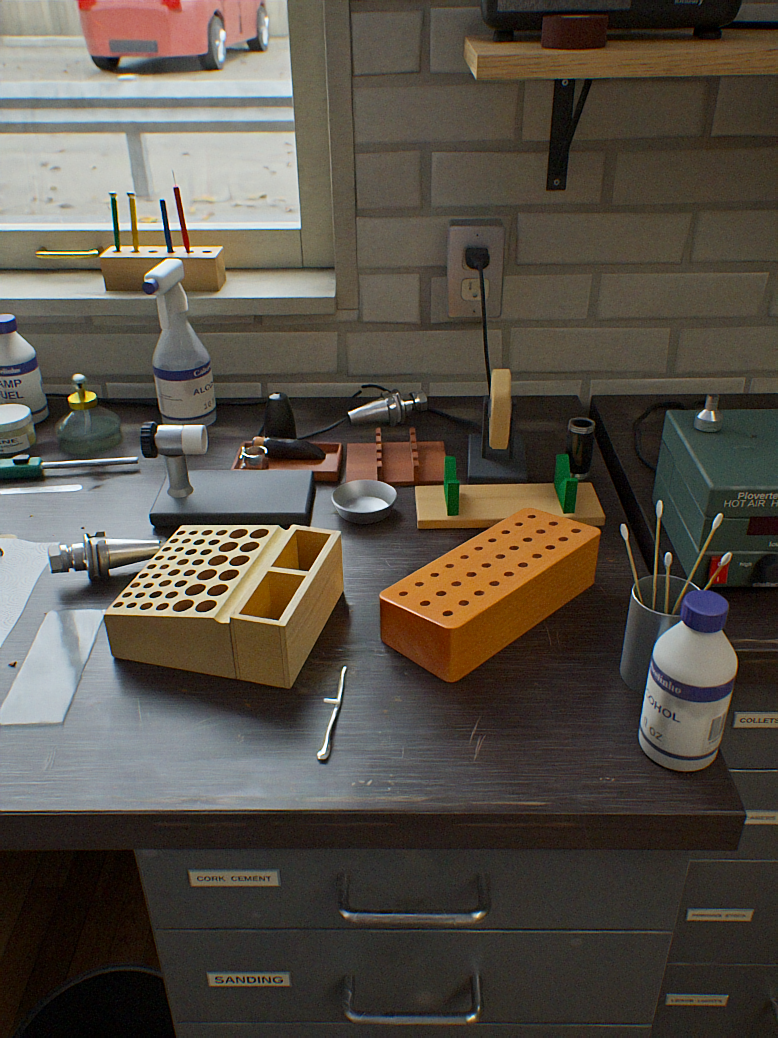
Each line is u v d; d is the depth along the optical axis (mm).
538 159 1131
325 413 1239
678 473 915
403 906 768
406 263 1199
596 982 819
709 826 667
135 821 672
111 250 1233
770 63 871
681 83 1087
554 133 1110
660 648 666
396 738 725
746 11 1048
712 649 644
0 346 1166
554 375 1281
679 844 677
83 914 1598
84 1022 1248
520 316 1236
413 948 797
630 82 1088
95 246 1292
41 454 1147
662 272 1205
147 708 758
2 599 888
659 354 1262
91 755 715
